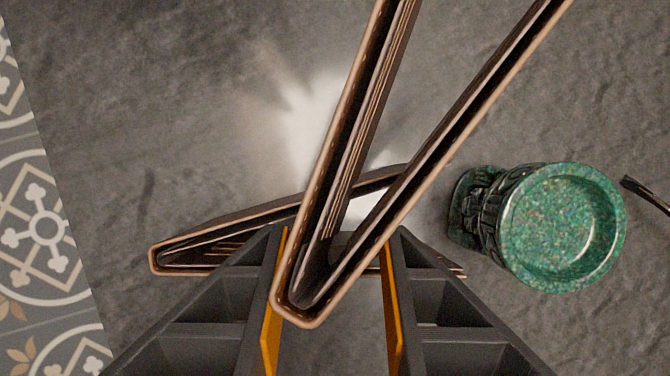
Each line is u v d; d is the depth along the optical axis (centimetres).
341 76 22.7
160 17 21.7
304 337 23.2
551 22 6.9
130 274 22.2
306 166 22.7
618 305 24.7
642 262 24.7
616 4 23.8
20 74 21.3
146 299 22.4
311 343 23.2
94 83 21.6
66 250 21.9
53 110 21.5
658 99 24.3
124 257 22.2
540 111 23.7
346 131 8.7
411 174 7.0
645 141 24.3
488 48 23.3
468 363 7.1
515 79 23.5
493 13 23.2
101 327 22.3
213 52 22.0
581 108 23.9
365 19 22.6
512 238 17.1
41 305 22.0
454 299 7.9
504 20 23.3
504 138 23.6
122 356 6.4
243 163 22.4
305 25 22.4
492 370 7.2
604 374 24.8
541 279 16.5
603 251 16.7
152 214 22.2
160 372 7.1
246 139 22.4
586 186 16.7
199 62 22.0
